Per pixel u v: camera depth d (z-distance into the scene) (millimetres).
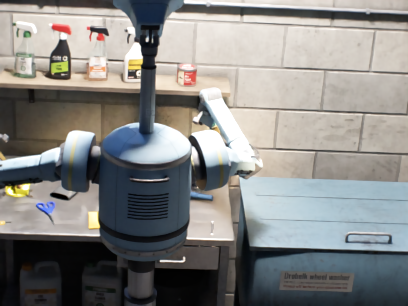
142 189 3047
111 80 4023
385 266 3731
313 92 4198
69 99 4166
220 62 4123
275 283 3744
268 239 3711
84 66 4104
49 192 4061
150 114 3106
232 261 4558
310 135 4287
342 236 3770
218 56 4111
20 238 3736
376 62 4149
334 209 3985
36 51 4066
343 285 3760
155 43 3015
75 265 4532
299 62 4135
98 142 4263
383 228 3854
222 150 3201
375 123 4274
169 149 3061
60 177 3238
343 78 4175
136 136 3108
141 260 3190
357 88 4198
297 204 4007
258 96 4196
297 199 4051
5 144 4247
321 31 4078
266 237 3725
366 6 4039
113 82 4002
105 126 4230
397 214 3977
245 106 4214
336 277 3743
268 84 4174
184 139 3153
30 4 3977
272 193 4083
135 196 3059
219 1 4005
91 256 4514
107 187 3106
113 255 4519
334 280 3748
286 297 3774
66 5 3986
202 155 3195
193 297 4136
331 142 4306
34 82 3944
